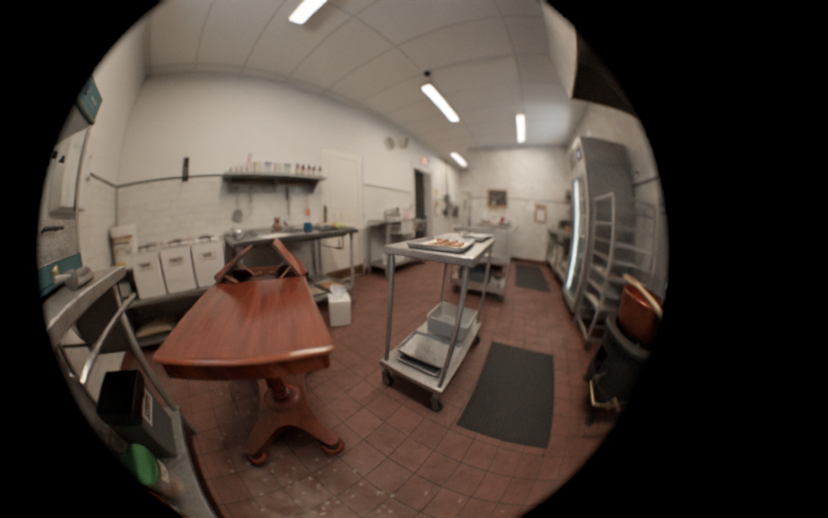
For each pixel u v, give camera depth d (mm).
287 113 1929
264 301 575
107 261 645
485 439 445
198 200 1462
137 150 846
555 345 850
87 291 114
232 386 852
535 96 1200
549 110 1296
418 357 892
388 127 3264
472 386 824
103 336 118
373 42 1148
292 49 1172
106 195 593
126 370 248
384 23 856
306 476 384
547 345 898
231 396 771
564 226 1838
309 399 859
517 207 3356
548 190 2662
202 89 1137
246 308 517
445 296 2182
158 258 964
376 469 432
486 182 3832
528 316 1389
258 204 1923
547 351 838
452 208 5842
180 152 1215
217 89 1259
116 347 264
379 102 2439
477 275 2040
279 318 474
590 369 309
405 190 3842
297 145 2119
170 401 384
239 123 1574
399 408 782
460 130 3087
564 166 2176
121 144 655
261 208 1955
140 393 223
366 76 1779
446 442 510
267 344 359
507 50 709
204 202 1510
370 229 3094
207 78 1116
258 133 1755
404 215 3570
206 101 1229
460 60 1183
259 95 1623
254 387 889
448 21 658
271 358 318
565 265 1841
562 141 1892
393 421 700
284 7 562
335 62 1486
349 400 862
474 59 1082
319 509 217
